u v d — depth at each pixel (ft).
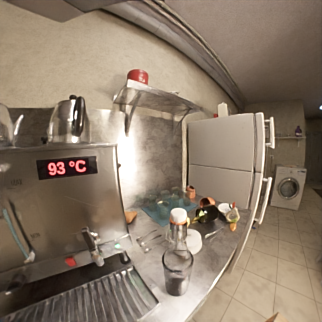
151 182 2.397
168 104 2.033
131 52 1.798
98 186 0.648
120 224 0.750
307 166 6.717
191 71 3.281
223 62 3.317
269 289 1.178
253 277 1.689
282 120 5.453
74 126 0.676
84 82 1.323
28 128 0.803
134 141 2.079
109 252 0.658
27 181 0.322
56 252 0.375
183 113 2.661
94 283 0.477
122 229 0.759
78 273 0.541
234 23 1.535
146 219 1.713
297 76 2.574
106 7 0.942
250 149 1.862
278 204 4.827
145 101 1.826
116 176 0.741
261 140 1.680
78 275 0.521
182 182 3.121
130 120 1.835
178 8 1.351
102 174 0.668
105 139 1.692
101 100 1.588
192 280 0.652
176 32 2.128
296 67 2.160
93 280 0.500
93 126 1.530
